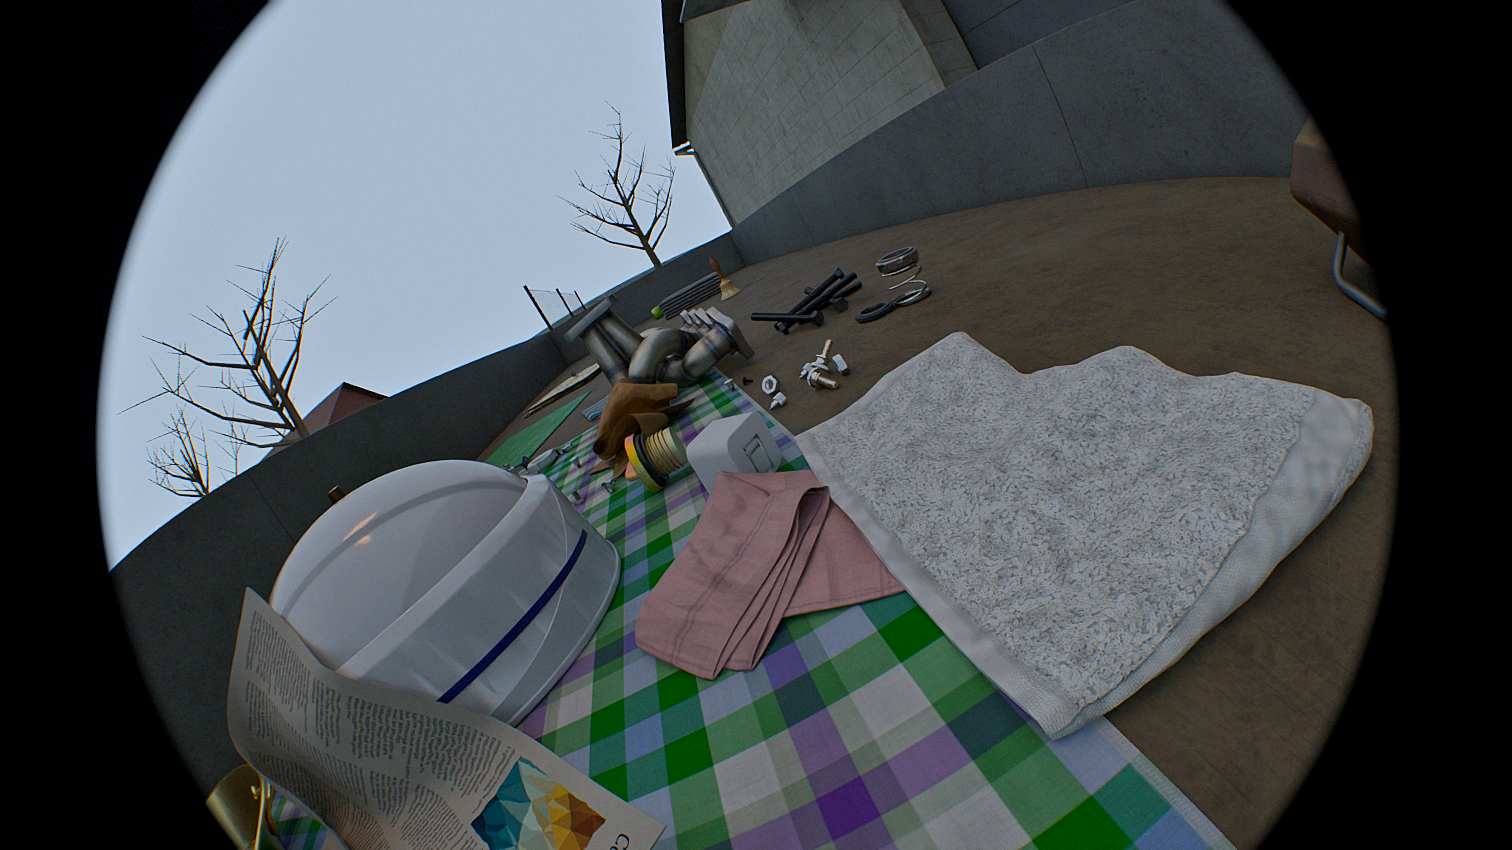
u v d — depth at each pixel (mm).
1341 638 60
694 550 249
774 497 255
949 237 803
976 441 233
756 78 5248
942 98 866
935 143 984
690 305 2197
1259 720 68
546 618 240
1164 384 174
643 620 222
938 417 258
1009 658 126
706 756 157
